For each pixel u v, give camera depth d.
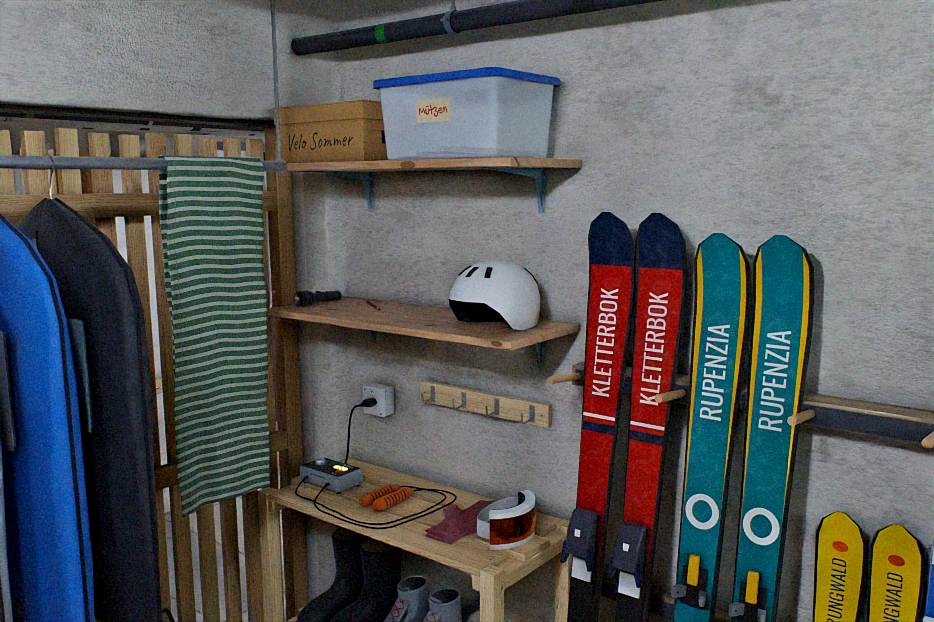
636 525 1.807
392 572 2.369
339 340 2.547
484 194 2.157
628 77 1.864
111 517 1.541
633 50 1.842
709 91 1.754
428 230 2.297
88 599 1.422
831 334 1.663
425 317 2.117
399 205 2.352
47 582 1.448
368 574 2.358
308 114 2.117
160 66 1.988
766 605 1.659
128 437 1.480
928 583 1.603
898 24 1.515
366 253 2.457
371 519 2.119
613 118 1.896
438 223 2.272
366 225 2.437
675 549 1.938
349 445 2.608
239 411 1.964
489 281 1.878
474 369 2.250
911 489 1.601
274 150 2.463
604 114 1.910
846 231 1.621
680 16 1.768
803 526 1.747
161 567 2.314
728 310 1.717
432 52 2.199
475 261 2.201
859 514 1.667
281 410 2.602
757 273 1.662
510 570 1.873
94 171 2.062
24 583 1.485
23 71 1.742
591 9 1.726
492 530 1.929
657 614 1.940
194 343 1.855
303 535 2.692
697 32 1.753
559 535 2.058
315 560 2.696
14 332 1.391
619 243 1.852
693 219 1.807
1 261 1.399
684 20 1.764
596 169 1.943
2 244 1.386
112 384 1.485
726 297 1.716
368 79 2.365
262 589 2.612
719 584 1.881
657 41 1.805
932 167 1.508
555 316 2.067
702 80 1.760
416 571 2.491
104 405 1.504
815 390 1.697
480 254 2.189
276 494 2.294
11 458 1.452
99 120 3.387
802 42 1.621
